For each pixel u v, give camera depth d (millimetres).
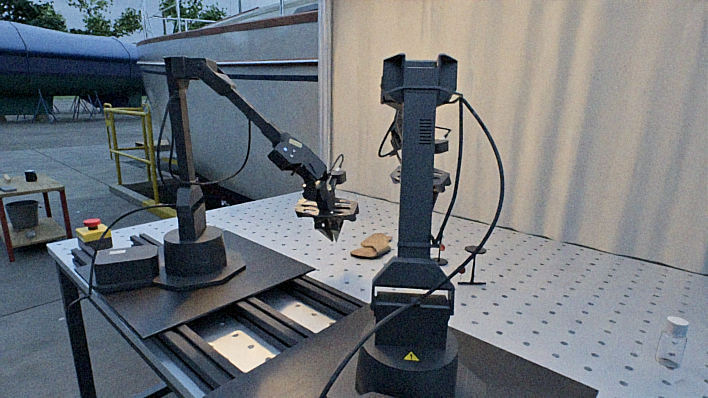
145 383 1789
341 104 1781
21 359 1930
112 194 4998
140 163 7223
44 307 2391
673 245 1082
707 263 1036
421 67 502
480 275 1008
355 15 1656
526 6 1211
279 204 1612
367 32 1635
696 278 1017
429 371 461
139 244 1072
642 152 1086
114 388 1755
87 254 1001
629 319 820
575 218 1229
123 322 772
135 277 820
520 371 587
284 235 1262
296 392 536
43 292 2566
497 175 1370
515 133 1304
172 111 795
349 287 931
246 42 2531
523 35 1231
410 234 498
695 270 1051
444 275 489
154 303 752
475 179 1431
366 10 1619
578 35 1144
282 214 1480
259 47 2439
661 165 1067
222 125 3014
